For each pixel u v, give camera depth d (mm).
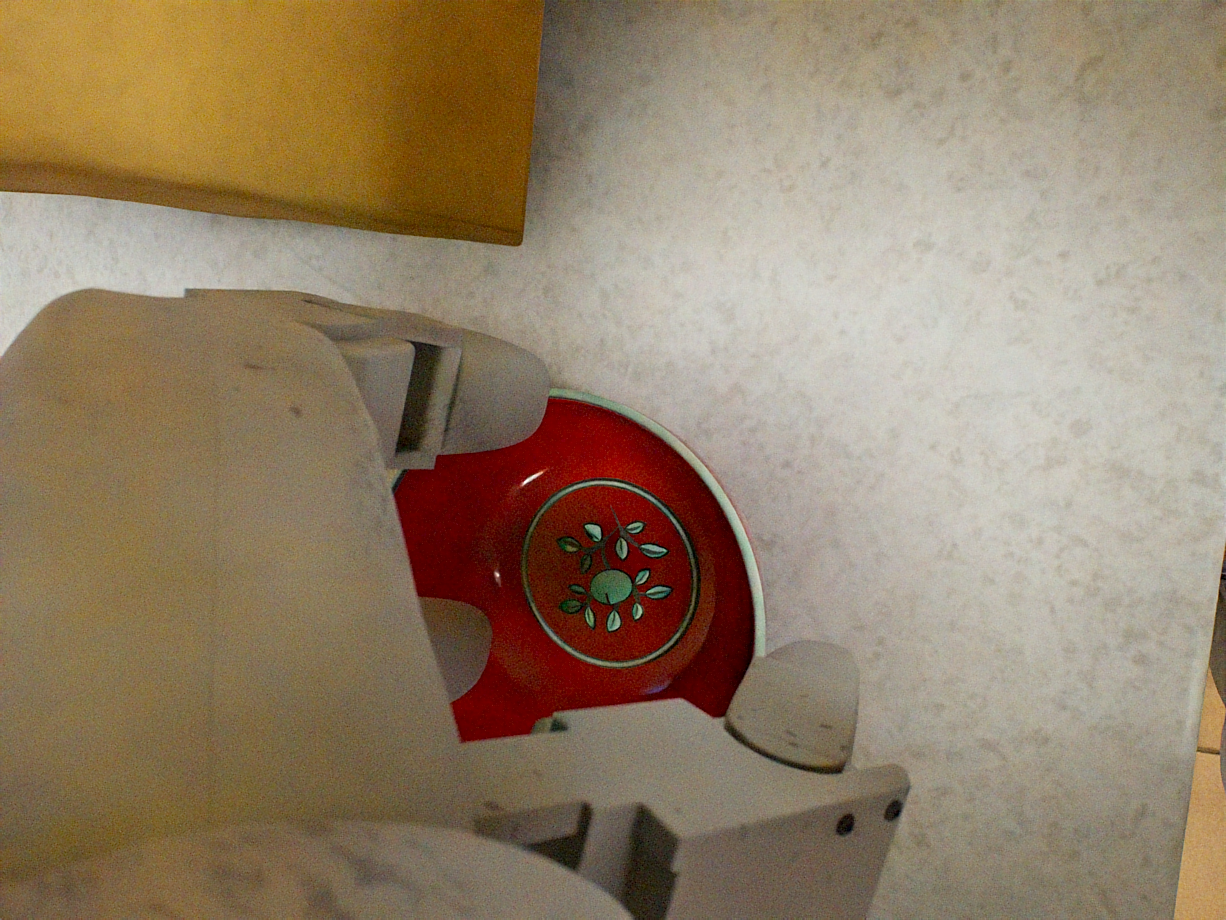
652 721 101
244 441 74
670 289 241
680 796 88
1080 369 206
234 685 57
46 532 61
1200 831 1012
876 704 232
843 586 232
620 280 246
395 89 208
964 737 225
